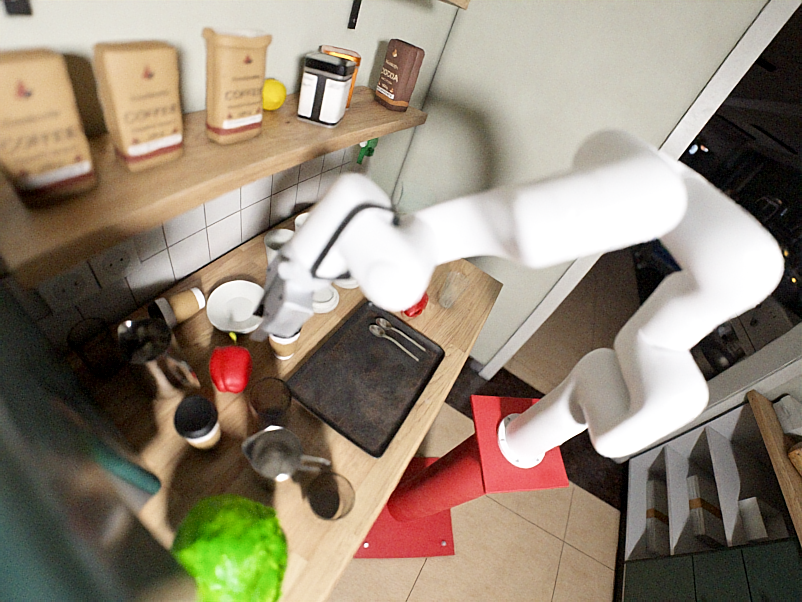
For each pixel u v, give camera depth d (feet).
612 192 0.818
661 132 2.956
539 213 0.901
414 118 2.480
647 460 5.174
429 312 2.719
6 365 0.390
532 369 6.752
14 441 0.257
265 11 1.532
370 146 2.768
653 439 1.240
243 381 1.672
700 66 2.471
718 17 2.201
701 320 1.046
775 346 3.561
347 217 1.039
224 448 1.541
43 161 0.747
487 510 4.448
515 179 4.101
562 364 7.133
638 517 4.536
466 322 2.771
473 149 4.163
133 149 0.999
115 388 1.512
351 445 1.793
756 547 2.566
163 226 1.782
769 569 2.340
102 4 0.904
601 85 3.027
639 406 1.178
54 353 1.043
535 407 1.968
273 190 2.589
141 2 1.014
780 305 4.368
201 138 1.368
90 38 0.939
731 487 3.468
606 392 1.456
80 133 0.806
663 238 1.060
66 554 0.209
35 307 1.248
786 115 10.491
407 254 1.047
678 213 0.790
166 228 1.812
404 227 1.194
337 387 2.009
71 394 0.766
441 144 4.339
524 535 4.294
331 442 1.768
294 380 1.933
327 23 1.965
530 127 3.657
